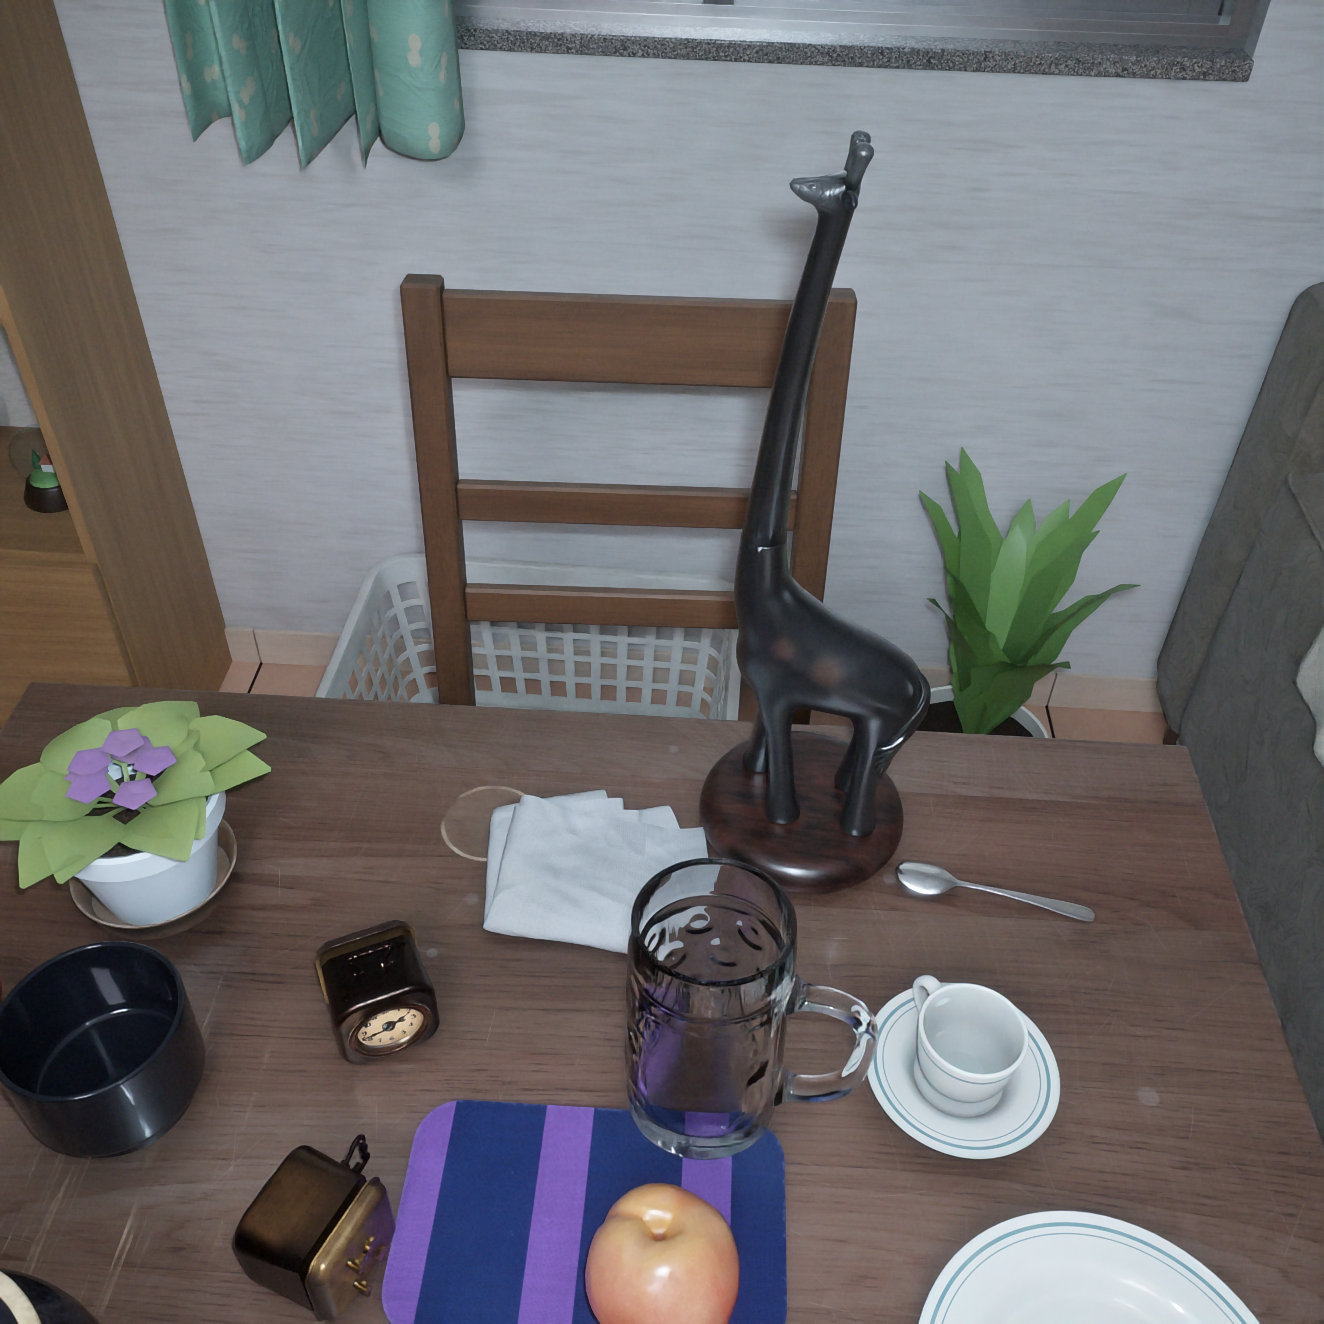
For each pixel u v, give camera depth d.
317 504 1.943
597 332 1.176
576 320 1.169
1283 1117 0.772
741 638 0.814
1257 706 1.606
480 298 1.159
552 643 2.105
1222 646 1.731
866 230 1.615
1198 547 1.910
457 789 0.946
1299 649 1.505
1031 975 0.840
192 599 1.971
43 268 1.491
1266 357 1.702
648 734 0.992
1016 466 1.833
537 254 1.659
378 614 2.083
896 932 0.862
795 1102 0.770
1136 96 1.494
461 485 1.270
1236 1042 0.808
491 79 1.518
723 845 0.889
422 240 1.655
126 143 1.593
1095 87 1.489
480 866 0.894
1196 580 1.826
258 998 0.813
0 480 1.770
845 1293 0.690
